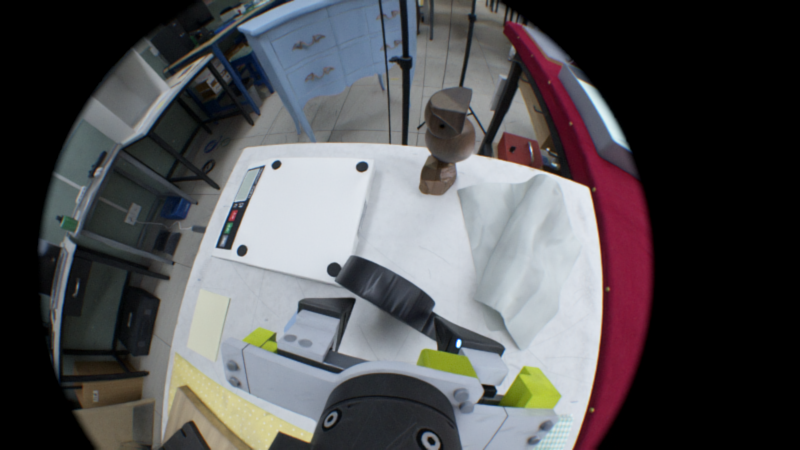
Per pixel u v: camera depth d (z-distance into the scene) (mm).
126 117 846
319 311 109
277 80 755
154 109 806
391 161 249
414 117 1189
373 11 545
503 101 585
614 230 155
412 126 1172
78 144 641
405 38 352
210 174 1498
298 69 700
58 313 533
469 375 67
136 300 1181
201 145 1676
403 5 267
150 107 857
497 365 81
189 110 1368
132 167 1120
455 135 130
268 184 255
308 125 1005
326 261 209
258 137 1471
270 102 1597
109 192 997
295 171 250
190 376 236
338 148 274
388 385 61
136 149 1100
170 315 1230
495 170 216
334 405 62
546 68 238
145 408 1000
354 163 233
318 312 109
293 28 531
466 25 1494
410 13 582
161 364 1155
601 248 167
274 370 79
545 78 244
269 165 264
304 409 81
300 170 248
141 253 1067
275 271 232
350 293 219
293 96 807
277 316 230
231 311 246
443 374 66
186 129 1464
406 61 411
